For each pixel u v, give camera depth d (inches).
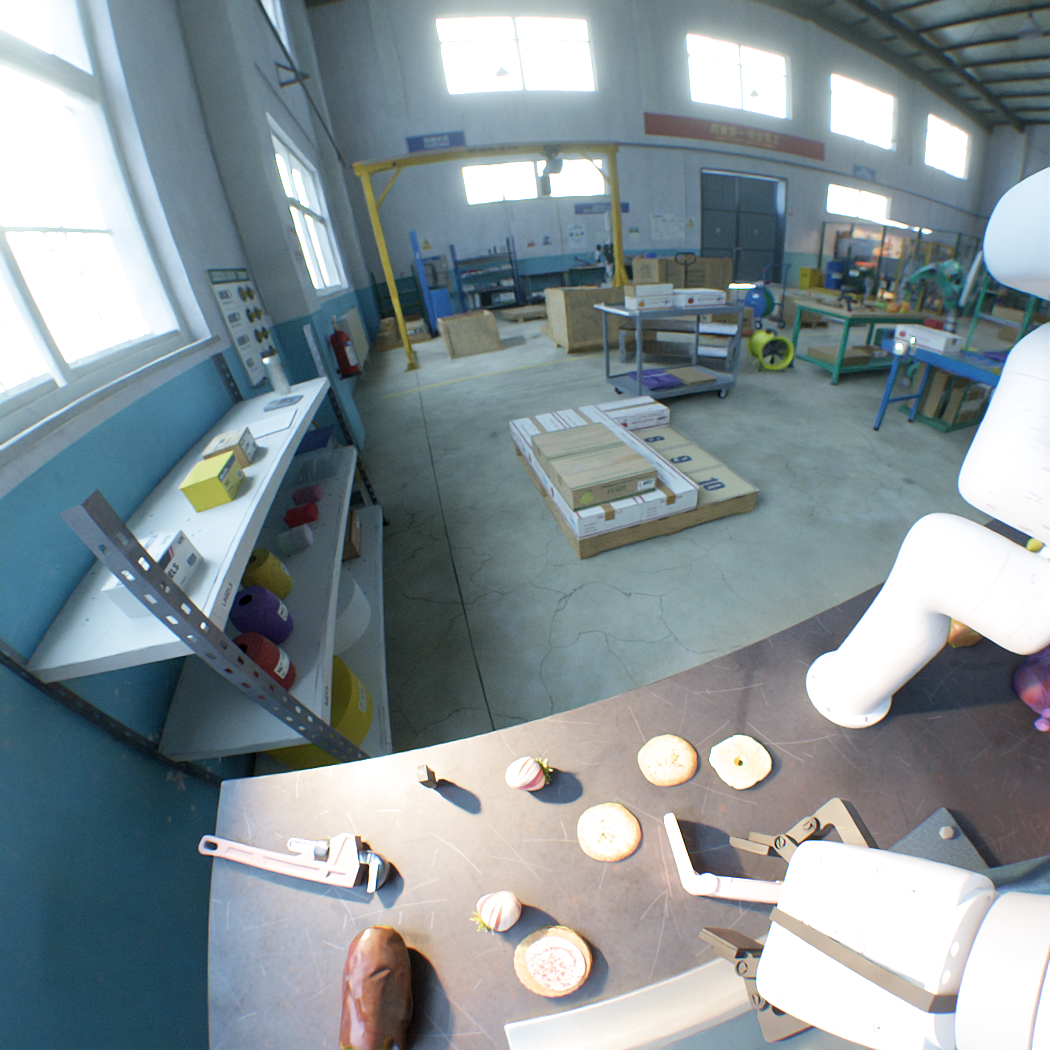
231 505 32.78
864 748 15.24
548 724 19.61
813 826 7.08
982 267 85.69
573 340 183.40
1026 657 15.76
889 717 16.08
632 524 71.70
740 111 274.78
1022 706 13.74
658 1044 6.77
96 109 28.36
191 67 44.64
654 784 16.32
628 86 250.80
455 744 19.19
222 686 34.54
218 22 40.80
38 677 18.54
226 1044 6.91
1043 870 4.75
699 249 373.09
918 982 2.65
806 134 294.48
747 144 299.81
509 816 15.95
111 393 34.18
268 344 86.96
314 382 66.03
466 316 226.54
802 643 20.90
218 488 32.19
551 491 79.86
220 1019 7.76
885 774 13.92
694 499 71.96
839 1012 3.17
